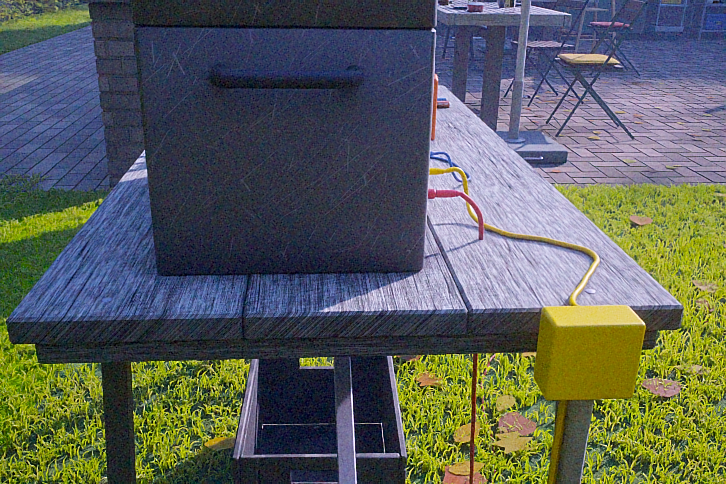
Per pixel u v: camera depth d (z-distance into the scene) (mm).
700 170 3969
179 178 683
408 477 1578
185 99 656
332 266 728
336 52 650
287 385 1624
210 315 647
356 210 708
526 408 1836
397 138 684
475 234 845
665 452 1638
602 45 9773
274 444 1591
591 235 848
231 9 630
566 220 895
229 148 676
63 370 1940
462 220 889
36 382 1902
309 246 718
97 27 3154
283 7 633
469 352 685
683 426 1756
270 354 670
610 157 4205
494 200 965
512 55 8225
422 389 1872
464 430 1712
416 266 735
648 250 2804
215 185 688
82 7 14219
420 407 1807
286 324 654
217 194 691
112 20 3153
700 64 8110
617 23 7144
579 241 829
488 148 1229
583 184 3692
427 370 1997
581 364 616
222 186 689
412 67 660
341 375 938
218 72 613
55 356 654
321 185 696
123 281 708
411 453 1622
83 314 642
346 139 681
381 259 730
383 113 674
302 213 705
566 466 670
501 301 680
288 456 1232
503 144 1257
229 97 658
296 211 704
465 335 678
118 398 749
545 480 1554
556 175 3836
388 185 701
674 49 9469
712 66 7981
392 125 679
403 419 1780
